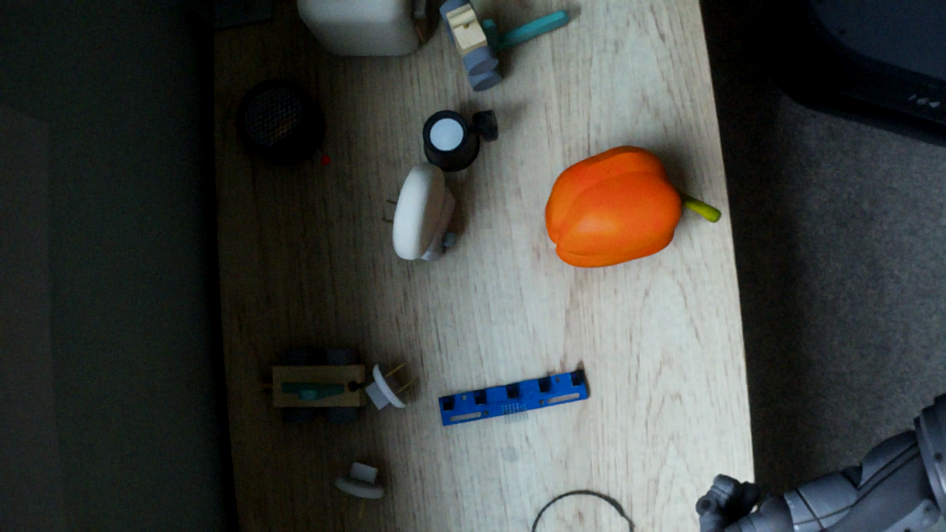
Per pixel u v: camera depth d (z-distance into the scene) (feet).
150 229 1.503
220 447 1.742
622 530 1.596
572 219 1.434
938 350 3.494
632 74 1.666
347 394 1.603
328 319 1.682
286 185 1.713
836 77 3.034
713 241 1.625
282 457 1.668
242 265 1.708
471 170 1.680
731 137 3.659
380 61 1.716
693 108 1.649
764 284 3.595
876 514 0.967
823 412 3.525
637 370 1.619
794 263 3.589
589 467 1.612
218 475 1.711
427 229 1.422
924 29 2.811
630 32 1.673
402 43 1.603
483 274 1.661
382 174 1.696
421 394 1.653
